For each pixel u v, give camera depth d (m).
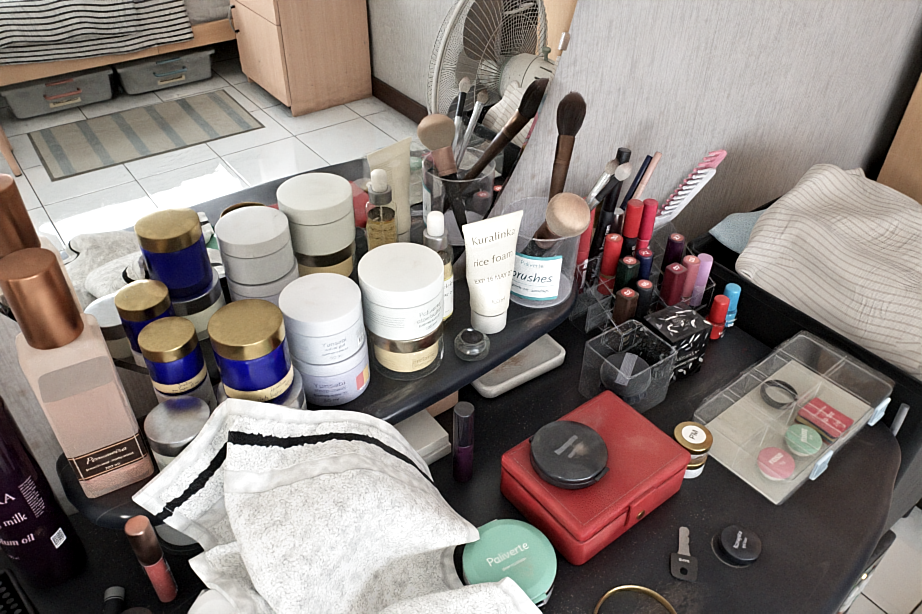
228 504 0.524
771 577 0.603
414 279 0.598
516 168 0.783
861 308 0.802
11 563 0.600
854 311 0.808
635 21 0.777
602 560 0.612
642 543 0.626
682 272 0.804
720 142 1.008
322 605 0.512
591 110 0.808
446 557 0.605
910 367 0.762
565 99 0.717
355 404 0.629
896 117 1.335
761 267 0.883
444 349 0.686
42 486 0.539
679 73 0.871
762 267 0.883
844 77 1.131
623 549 0.621
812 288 0.846
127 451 0.539
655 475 0.619
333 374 0.603
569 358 0.805
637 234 0.806
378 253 0.626
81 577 0.591
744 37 0.914
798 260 0.859
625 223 0.799
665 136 0.920
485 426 0.725
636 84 0.832
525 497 0.624
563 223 0.655
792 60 1.012
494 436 0.715
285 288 0.598
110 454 0.533
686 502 0.659
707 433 0.669
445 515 0.577
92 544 0.615
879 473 0.689
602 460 0.610
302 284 0.601
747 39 0.920
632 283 0.801
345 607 0.532
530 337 0.713
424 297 0.598
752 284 0.845
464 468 0.658
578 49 0.747
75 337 0.472
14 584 0.498
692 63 0.876
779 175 1.169
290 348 0.597
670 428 0.728
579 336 0.834
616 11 0.752
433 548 0.573
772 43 0.959
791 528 0.640
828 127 1.187
